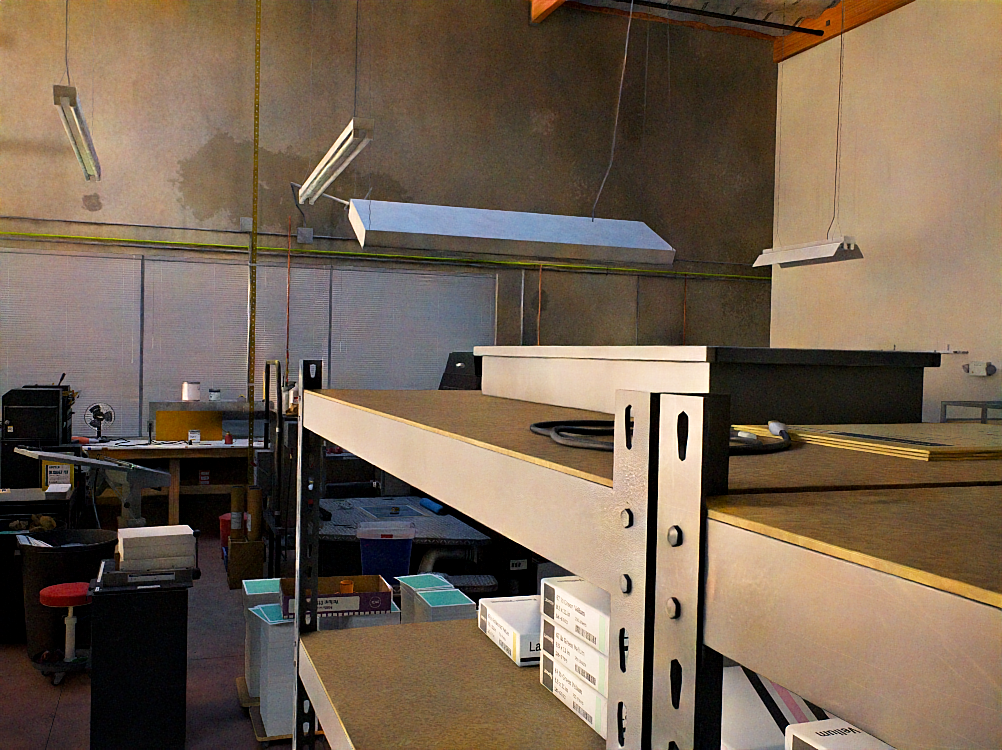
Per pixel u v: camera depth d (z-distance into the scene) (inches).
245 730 178.82
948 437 30.48
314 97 378.95
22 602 226.84
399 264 392.98
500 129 406.71
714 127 443.56
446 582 206.59
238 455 348.24
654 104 432.23
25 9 342.26
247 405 345.20
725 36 444.23
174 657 167.33
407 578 209.40
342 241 384.48
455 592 192.13
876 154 391.54
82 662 203.66
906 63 376.52
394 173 391.15
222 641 232.68
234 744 172.39
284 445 273.71
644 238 291.91
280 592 178.98
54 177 347.11
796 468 23.19
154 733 166.53
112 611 163.57
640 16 426.50
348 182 384.65
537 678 55.74
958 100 351.73
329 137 381.47
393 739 46.50
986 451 26.64
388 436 39.48
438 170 397.65
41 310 347.94
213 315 368.85
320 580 185.14
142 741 165.88
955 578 11.66
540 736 47.28
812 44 426.62
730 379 36.17
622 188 427.79
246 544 283.81
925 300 365.45
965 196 348.05
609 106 424.37
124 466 243.19
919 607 12.02
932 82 363.70
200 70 363.65
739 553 15.73
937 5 361.91
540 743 46.42
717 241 445.88
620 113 426.37
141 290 361.11
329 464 385.22
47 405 271.81
